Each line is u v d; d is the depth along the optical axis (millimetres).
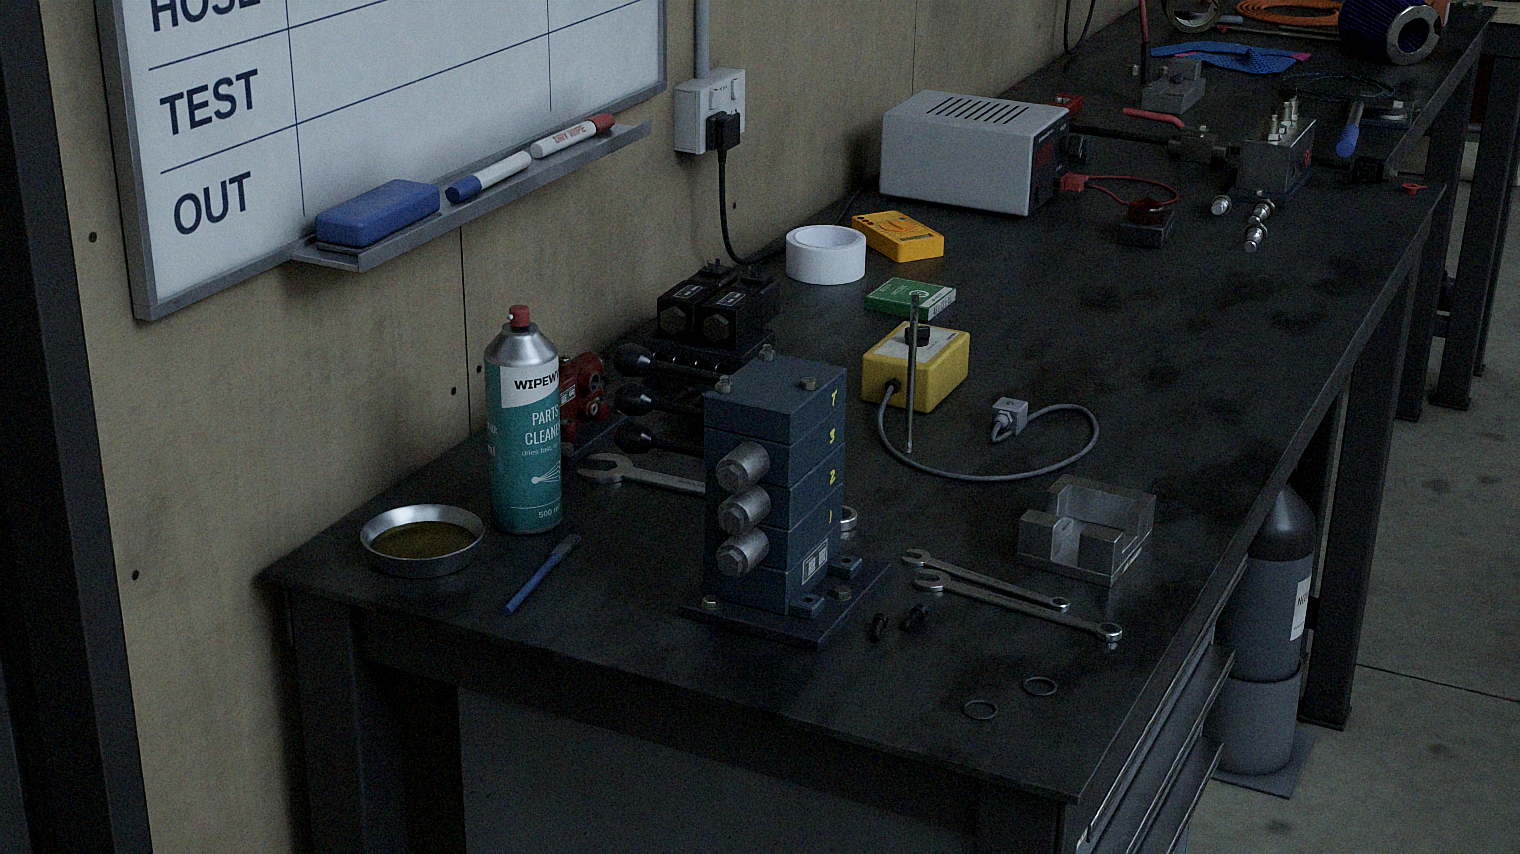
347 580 1716
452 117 1865
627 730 1641
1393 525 3870
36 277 1448
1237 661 2992
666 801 1738
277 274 1696
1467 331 4335
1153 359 2225
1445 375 4392
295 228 1684
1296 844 2901
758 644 1627
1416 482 4054
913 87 2982
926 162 2704
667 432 2017
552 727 1767
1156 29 3796
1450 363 4377
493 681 1688
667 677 1577
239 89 1586
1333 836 2921
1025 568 1758
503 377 1734
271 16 1605
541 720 1769
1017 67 3415
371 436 1870
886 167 2734
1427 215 2736
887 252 2533
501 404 1746
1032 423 2054
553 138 1960
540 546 1781
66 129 1446
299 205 1683
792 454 1588
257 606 1761
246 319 1671
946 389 2103
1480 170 4201
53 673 1603
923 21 2967
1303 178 2849
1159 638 1648
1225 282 2467
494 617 1661
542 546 1781
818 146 2699
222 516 1692
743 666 1594
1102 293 2423
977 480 1918
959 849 1614
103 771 1621
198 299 1581
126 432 1564
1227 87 3385
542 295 2106
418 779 2067
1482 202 4223
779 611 1647
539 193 2061
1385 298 2585
